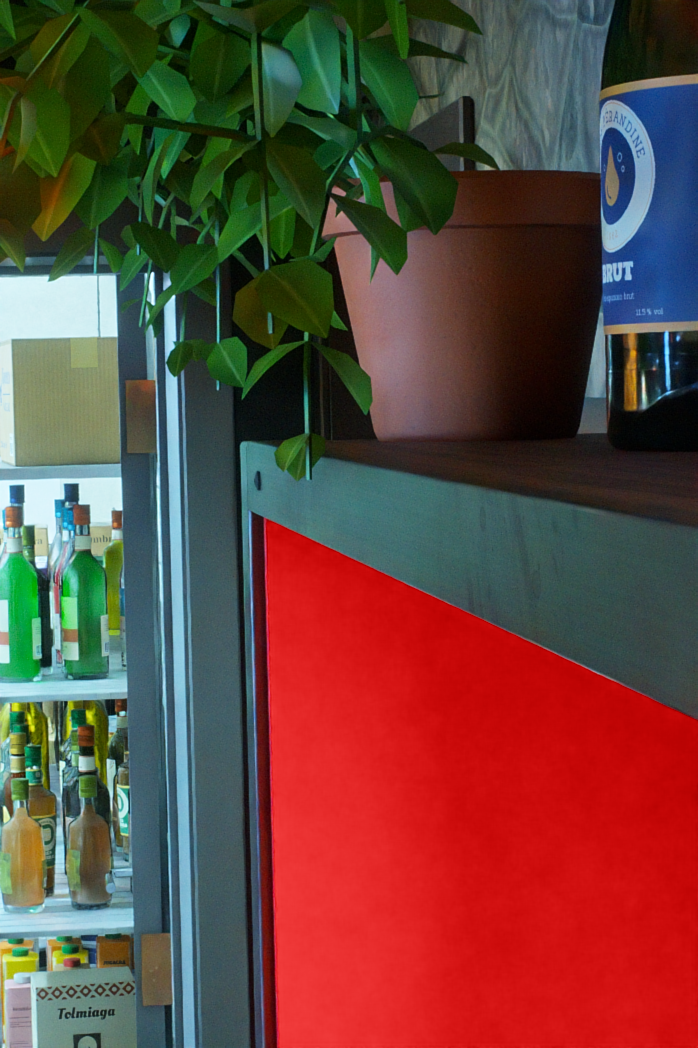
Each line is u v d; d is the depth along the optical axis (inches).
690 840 42.60
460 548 22.32
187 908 131.60
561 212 37.63
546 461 28.04
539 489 20.88
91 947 230.00
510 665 42.05
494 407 38.18
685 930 42.66
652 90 30.25
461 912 42.14
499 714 42.07
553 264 37.98
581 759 42.28
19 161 29.44
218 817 128.66
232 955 129.09
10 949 211.54
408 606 41.78
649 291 30.45
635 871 42.50
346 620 41.66
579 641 17.79
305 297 29.43
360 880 41.89
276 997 41.84
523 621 19.70
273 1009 42.05
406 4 32.60
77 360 182.64
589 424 73.63
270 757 41.63
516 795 42.17
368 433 124.28
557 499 18.62
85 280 303.98
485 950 42.23
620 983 42.56
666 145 30.16
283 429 128.67
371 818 41.87
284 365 128.52
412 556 24.96
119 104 44.50
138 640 140.35
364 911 41.93
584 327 38.80
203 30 39.25
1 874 186.44
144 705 140.55
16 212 34.39
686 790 42.54
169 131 41.29
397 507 25.82
